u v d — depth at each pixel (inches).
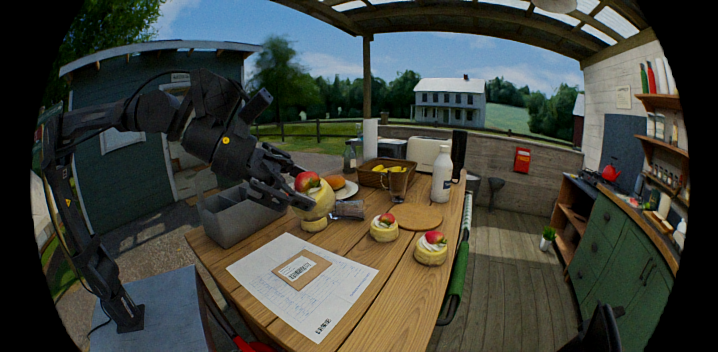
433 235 16.96
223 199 21.18
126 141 65.62
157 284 11.36
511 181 89.20
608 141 38.55
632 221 13.63
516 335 30.34
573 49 50.98
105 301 4.20
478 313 40.57
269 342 21.67
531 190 83.95
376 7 81.67
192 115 188.35
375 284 14.95
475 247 68.33
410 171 34.09
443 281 14.65
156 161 88.44
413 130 109.74
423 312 11.97
